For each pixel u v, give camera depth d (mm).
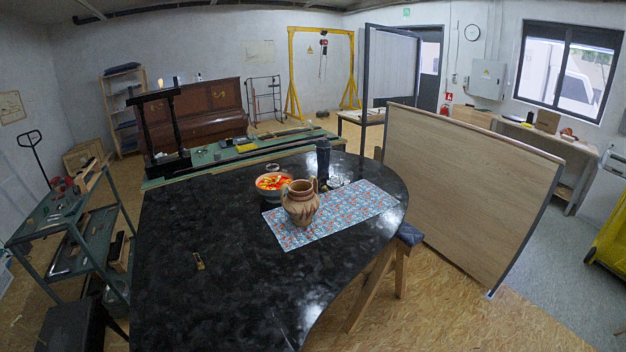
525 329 1023
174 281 659
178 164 1411
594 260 1330
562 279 1271
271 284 710
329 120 5578
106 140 3851
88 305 764
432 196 1664
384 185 1264
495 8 2410
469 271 1463
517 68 2578
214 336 509
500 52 2668
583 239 1599
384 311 1351
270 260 804
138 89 3860
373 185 1264
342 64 6145
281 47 5108
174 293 618
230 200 1150
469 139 1282
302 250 850
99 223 1254
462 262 1512
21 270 1251
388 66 1797
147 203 1070
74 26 2575
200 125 2691
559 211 2087
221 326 538
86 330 656
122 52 3358
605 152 1657
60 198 972
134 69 3281
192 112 2785
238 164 1525
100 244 1077
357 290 1518
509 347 955
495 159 1155
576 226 1797
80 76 3044
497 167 1154
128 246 1532
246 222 996
